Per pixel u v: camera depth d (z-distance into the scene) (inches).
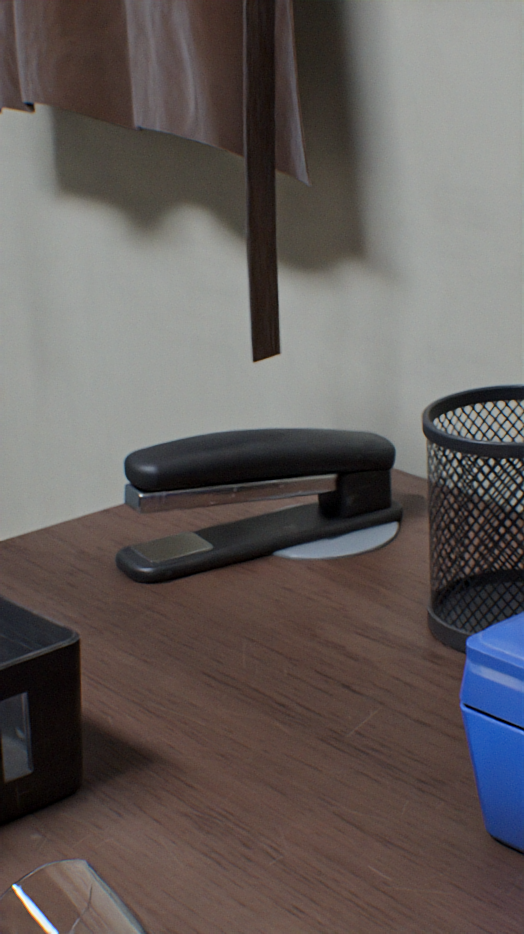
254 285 42.99
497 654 28.60
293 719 33.92
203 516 42.85
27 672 30.59
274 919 28.28
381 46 42.22
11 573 40.49
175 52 43.36
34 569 40.62
